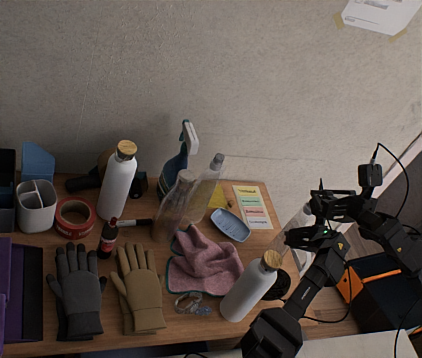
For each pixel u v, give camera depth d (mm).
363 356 1368
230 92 1253
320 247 1048
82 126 1226
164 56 1114
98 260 1181
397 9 1162
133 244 1249
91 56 1068
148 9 1009
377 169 946
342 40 1201
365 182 931
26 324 1010
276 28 1125
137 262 1180
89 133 1251
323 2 1098
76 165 1336
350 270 2259
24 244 1126
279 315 900
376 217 934
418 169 2622
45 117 1175
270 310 903
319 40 1184
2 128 1170
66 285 1062
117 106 1201
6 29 970
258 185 1573
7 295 979
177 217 1193
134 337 1080
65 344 1016
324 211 960
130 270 1152
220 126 1347
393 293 2198
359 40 1214
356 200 963
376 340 1423
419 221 2605
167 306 1161
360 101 1401
